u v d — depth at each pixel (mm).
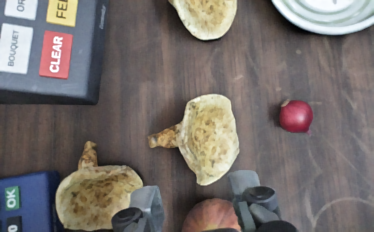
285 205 244
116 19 304
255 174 149
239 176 148
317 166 245
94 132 285
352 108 248
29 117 301
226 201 228
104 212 254
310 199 241
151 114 279
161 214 156
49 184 262
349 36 259
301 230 238
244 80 269
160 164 268
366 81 250
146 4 301
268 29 273
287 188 246
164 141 255
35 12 259
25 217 255
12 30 251
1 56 245
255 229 111
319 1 260
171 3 283
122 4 306
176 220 257
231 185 148
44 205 255
